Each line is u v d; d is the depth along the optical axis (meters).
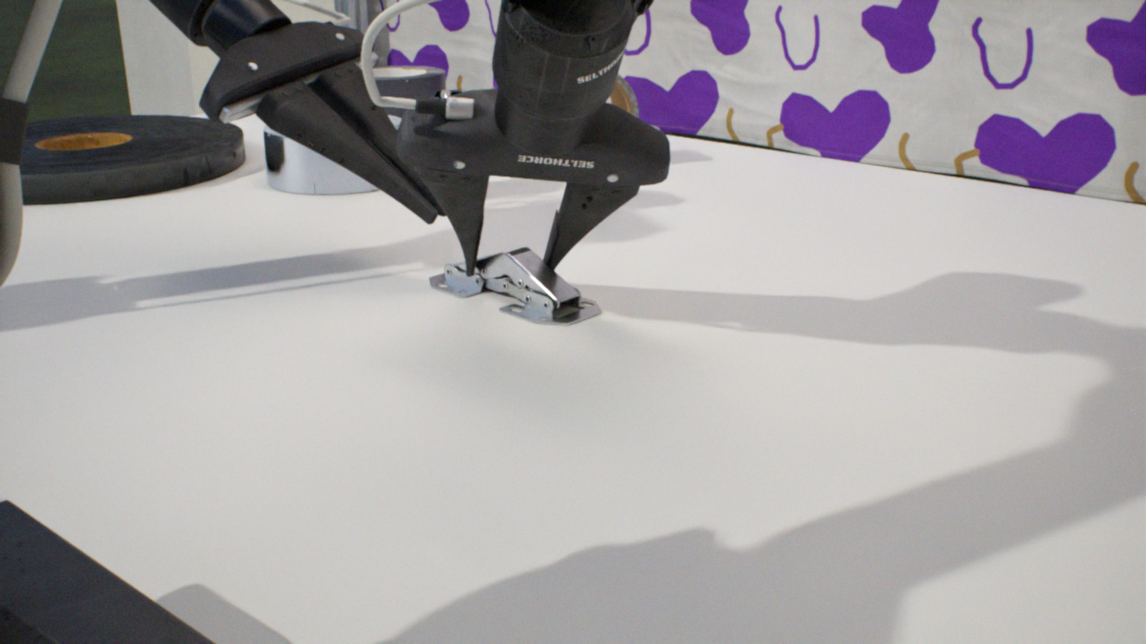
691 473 0.472
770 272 0.734
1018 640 0.363
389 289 0.704
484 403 0.540
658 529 0.430
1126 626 0.370
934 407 0.534
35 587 0.311
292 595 0.389
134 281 0.721
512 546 0.419
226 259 0.766
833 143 1.067
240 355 0.600
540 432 0.510
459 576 0.400
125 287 0.709
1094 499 0.450
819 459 0.484
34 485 0.464
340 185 0.937
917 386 0.558
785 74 1.092
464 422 0.520
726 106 1.153
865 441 0.500
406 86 1.250
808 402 0.540
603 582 0.396
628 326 0.640
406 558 0.411
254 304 0.678
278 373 0.576
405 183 0.688
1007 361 0.588
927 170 1.018
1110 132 0.904
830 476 0.469
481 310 0.666
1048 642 0.362
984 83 0.971
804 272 0.734
